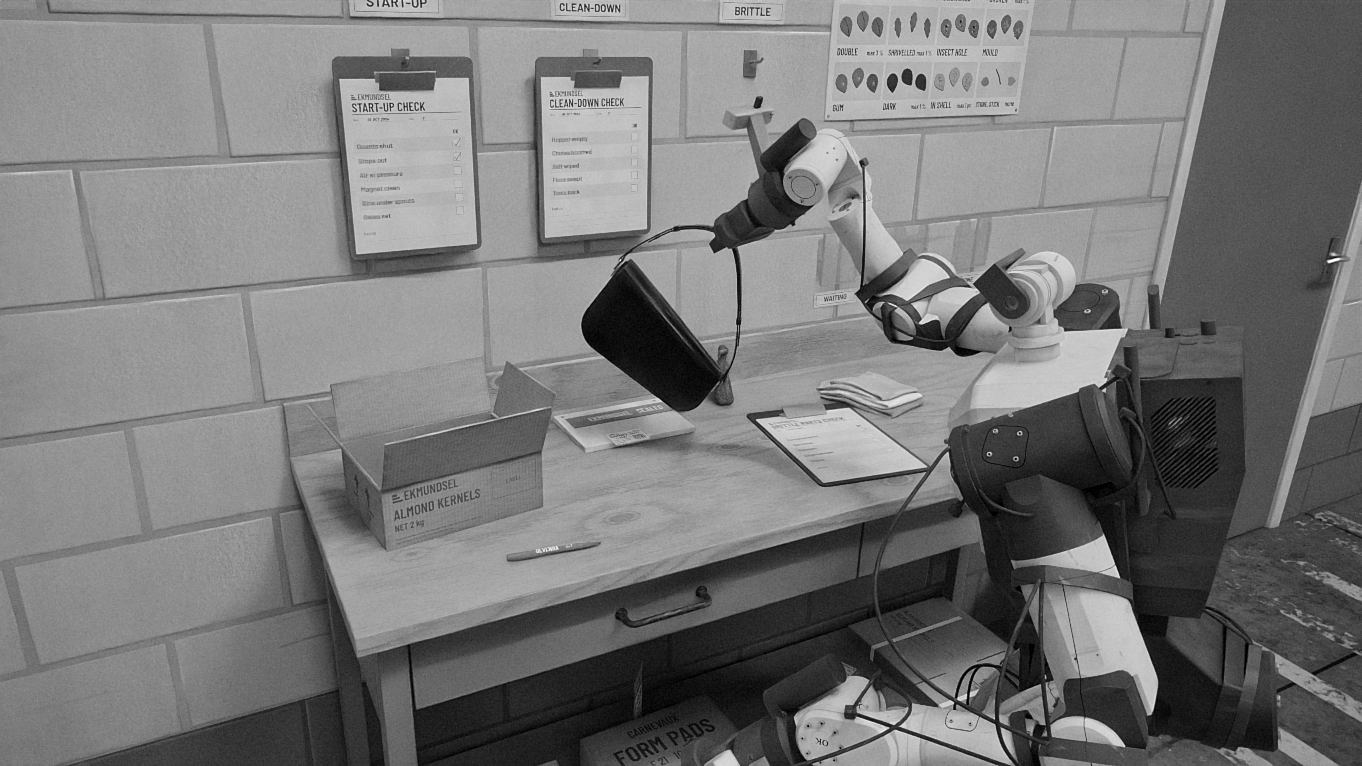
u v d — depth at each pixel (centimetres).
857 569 170.4
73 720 170.9
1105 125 243.9
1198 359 102.4
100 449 158.3
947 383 214.8
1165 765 238.7
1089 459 88.7
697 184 194.2
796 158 142.5
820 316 220.6
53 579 161.6
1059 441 89.6
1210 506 100.1
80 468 157.8
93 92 141.7
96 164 145.0
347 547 144.3
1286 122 278.5
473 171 169.3
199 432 164.8
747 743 109.0
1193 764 239.2
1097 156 246.1
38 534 158.1
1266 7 257.8
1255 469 335.4
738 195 199.7
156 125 146.8
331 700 194.0
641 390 202.3
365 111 157.6
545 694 219.3
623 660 227.1
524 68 170.2
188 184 151.4
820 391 206.0
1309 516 361.2
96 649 168.7
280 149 156.0
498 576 138.1
